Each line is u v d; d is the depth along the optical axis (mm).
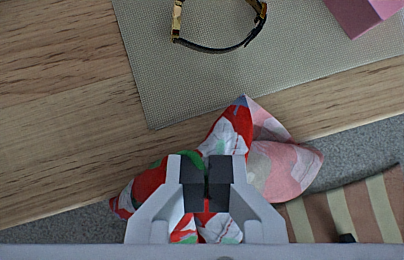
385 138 1036
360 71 280
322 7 279
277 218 129
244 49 277
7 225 271
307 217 1012
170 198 137
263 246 114
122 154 274
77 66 275
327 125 278
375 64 280
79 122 274
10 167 272
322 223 1015
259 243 122
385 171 1021
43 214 271
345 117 278
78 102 275
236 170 148
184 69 275
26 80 274
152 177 186
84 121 274
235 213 147
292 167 225
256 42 277
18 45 275
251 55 277
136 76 274
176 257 110
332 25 279
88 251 112
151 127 274
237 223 149
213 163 151
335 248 113
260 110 219
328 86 279
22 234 1005
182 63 275
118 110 275
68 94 275
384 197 1018
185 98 274
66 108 274
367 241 1017
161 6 277
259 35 277
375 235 1018
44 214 272
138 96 276
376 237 1018
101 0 278
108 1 278
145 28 276
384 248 113
